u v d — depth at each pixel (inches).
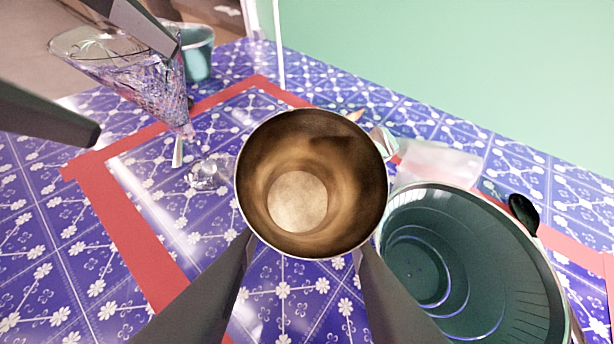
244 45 22.18
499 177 11.92
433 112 15.76
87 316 7.15
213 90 16.41
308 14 18.20
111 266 8.16
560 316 5.06
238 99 15.77
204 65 16.11
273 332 7.09
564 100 11.35
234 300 3.49
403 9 13.49
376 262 3.83
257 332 7.07
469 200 7.33
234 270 3.45
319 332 7.14
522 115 12.95
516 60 11.58
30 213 9.40
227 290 3.14
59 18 118.82
